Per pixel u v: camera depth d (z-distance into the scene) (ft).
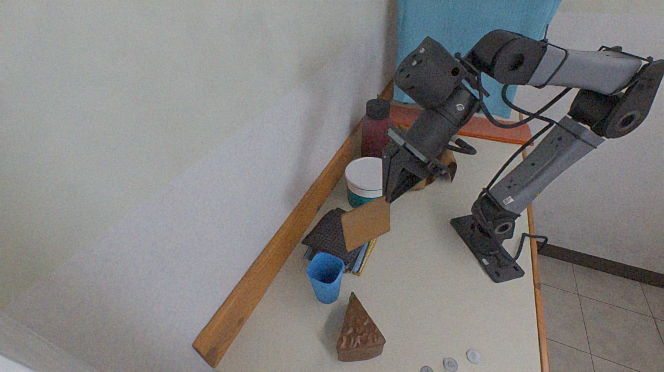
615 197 4.363
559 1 2.574
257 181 1.744
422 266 2.191
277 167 1.919
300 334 1.842
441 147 1.428
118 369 1.163
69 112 0.813
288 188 2.134
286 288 2.088
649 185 4.081
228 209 1.557
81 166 0.872
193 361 1.594
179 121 1.147
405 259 2.243
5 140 0.709
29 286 0.825
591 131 1.574
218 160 1.399
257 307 1.987
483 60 1.306
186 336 1.492
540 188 1.811
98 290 1.011
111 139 0.932
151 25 0.961
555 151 1.704
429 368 1.670
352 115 3.072
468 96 1.327
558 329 4.489
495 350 1.736
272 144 1.798
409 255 2.270
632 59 1.351
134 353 1.217
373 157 2.726
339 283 1.886
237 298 1.744
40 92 0.747
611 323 4.532
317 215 2.630
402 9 3.087
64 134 0.815
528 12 2.674
